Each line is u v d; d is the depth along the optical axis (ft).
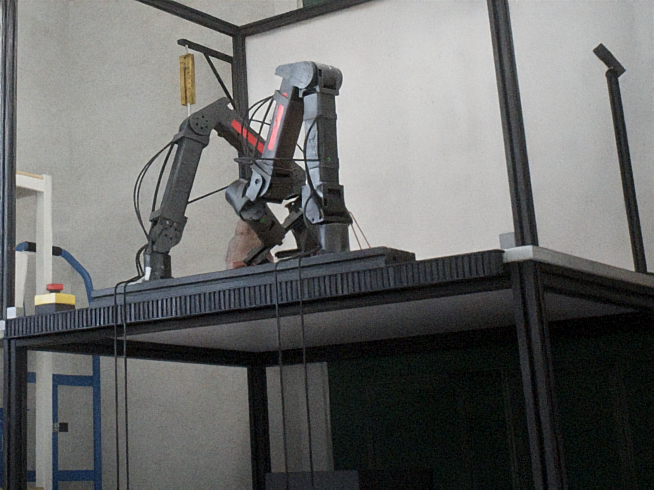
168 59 14.378
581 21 10.929
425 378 11.455
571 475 10.405
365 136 12.126
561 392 10.630
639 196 10.287
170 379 13.260
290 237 12.331
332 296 7.912
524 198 7.356
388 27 12.231
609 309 9.656
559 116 10.899
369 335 10.892
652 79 10.453
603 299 8.028
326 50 12.602
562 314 9.866
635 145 10.415
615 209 10.340
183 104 12.940
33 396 13.647
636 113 10.484
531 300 7.212
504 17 7.736
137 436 13.351
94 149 14.770
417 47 11.950
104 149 14.669
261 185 8.903
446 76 11.707
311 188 8.466
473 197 11.202
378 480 8.764
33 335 9.526
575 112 10.773
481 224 11.107
